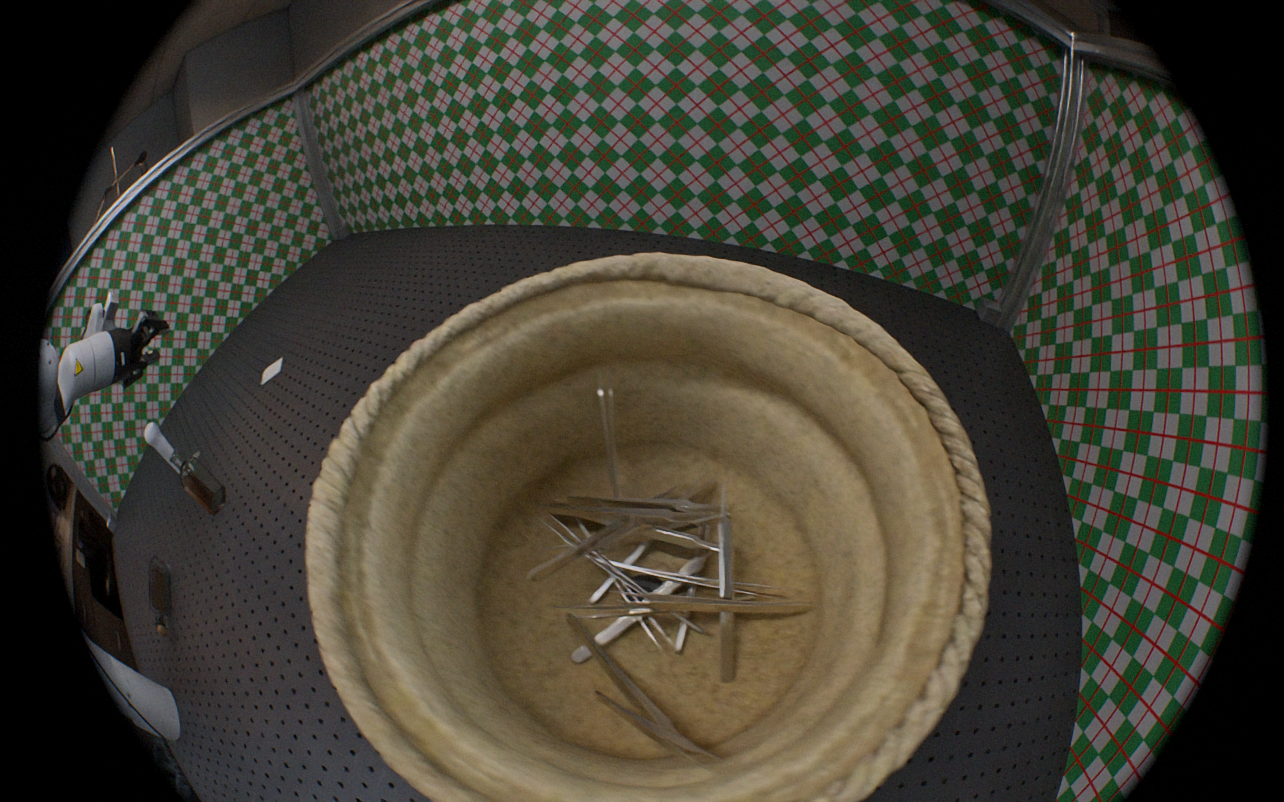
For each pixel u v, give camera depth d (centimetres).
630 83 53.8
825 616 24.4
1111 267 24.5
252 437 43.4
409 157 75.1
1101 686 12.2
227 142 43.3
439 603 20.8
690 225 72.1
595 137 63.5
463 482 26.3
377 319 61.6
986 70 28.7
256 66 71.9
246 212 62.2
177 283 45.0
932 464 15.6
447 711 11.2
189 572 25.3
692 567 29.7
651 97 55.0
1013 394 45.4
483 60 53.7
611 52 49.7
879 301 60.0
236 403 49.2
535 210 79.4
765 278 22.9
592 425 33.9
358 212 93.2
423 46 51.0
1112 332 25.8
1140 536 15.9
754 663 25.8
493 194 78.7
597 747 20.6
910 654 10.8
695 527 32.5
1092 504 26.7
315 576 10.7
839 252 65.2
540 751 14.9
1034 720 16.2
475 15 45.3
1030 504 33.2
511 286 23.8
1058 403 38.7
